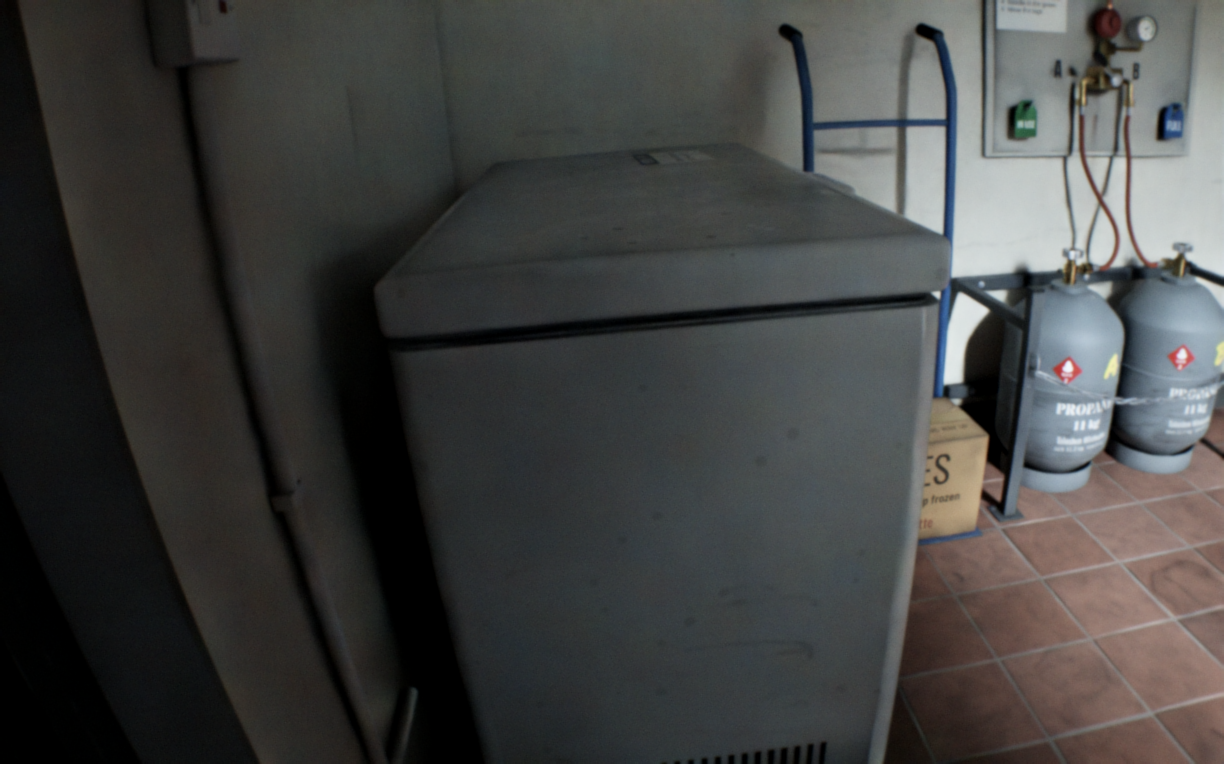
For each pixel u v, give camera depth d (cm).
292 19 76.6
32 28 35.6
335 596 77.9
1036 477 179.4
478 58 165.9
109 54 43.1
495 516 79.9
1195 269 187.1
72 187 39.5
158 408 48.2
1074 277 169.3
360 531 88.9
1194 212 186.7
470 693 89.5
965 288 183.8
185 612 49.0
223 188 55.8
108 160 43.3
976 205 183.7
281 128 73.5
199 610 50.1
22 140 37.1
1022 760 106.8
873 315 74.1
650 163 141.9
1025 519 169.4
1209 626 126.2
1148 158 180.7
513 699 89.4
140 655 50.4
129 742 53.5
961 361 198.9
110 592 48.3
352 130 98.2
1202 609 130.8
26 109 36.5
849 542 83.6
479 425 76.1
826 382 76.4
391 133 119.2
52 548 46.8
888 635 89.1
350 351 92.2
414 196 133.4
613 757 94.1
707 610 85.8
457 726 120.5
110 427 43.7
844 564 84.6
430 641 114.6
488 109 170.2
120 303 44.4
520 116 171.2
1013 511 170.7
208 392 55.7
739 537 82.4
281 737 59.4
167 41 48.0
